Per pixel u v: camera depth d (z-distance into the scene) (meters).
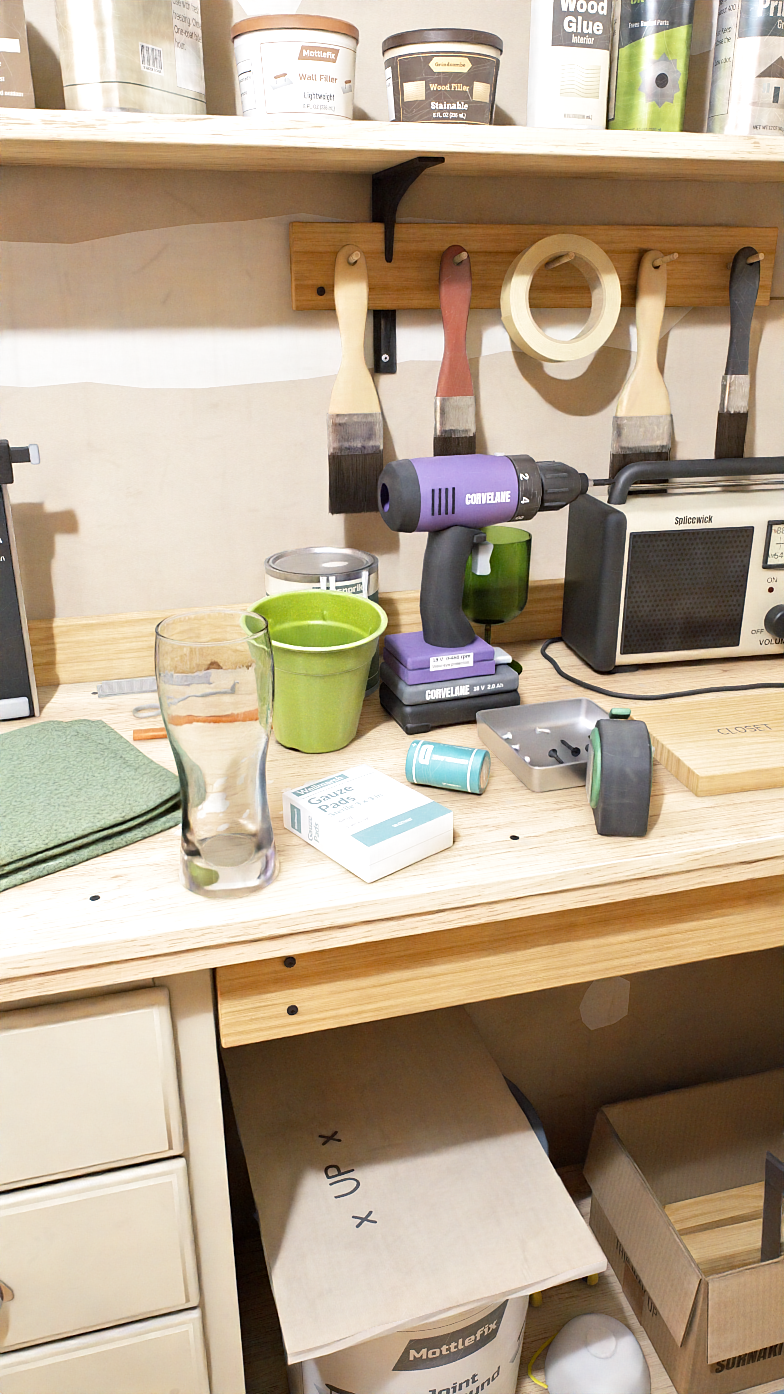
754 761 0.805
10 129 0.698
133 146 0.739
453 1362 0.999
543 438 1.074
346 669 0.816
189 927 0.635
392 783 0.749
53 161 0.831
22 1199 0.708
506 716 0.897
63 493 0.968
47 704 0.967
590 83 0.848
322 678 0.815
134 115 0.714
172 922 0.638
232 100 0.889
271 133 0.741
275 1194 0.994
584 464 1.097
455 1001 0.751
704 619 1.021
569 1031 1.386
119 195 0.892
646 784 0.716
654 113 0.886
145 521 0.997
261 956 0.660
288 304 0.959
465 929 0.729
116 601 1.018
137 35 0.721
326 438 1.015
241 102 0.891
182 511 1.003
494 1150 1.043
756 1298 1.090
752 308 1.022
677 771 0.817
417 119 0.831
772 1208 1.296
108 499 0.981
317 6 0.880
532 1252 0.934
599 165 0.871
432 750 0.794
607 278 0.965
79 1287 0.746
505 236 0.972
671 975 1.399
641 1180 1.190
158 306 0.931
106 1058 0.682
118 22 0.708
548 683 1.014
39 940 0.621
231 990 0.696
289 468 1.016
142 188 0.895
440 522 0.850
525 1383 1.172
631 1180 1.209
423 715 0.894
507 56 0.934
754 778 0.795
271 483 1.016
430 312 0.996
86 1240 0.732
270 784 0.812
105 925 0.635
